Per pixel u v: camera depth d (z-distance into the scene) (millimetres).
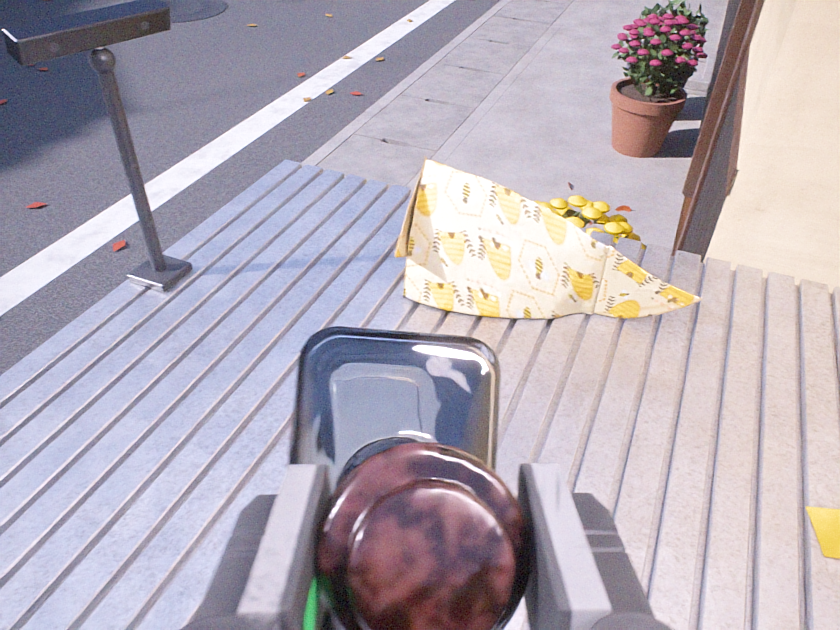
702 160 2471
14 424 705
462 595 97
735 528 628
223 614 84
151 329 826
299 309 863
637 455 692
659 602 570
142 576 578
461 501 100
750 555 620
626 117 2716
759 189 934
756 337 841
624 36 2597
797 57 825
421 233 851
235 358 790
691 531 624
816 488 665
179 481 654
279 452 684
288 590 89
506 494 107
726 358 820
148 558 591
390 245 984
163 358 787
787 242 961
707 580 587
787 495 658
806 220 934
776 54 847
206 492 645
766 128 885
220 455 692
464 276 846
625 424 724
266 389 752
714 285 925
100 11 709
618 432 715
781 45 824
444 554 97
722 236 993
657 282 808
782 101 859
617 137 2814
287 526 102
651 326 854
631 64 2686
